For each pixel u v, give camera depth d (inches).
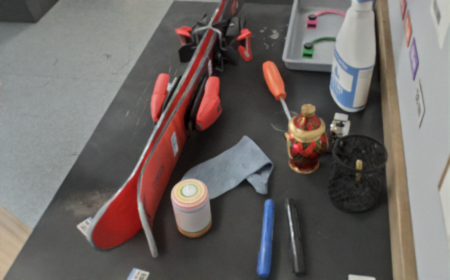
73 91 100.94
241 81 39.72
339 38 33.66
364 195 29.53
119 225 26.89
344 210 28.69
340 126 31.79
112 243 27.09
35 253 27.95
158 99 33.79
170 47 44.56
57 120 93.80
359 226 27.94
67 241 28.45
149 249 27.65
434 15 22.64
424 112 22.71
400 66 30.79
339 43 33.71
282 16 47.72
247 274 26.02
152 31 118.33
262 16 47.98
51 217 29.93
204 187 26.86
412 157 24.48
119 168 32.85
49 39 118.56
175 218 29.25
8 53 114.64
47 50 114.55
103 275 26.54
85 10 129.44
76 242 28.36
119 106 38.18
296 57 41.65
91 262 27.23
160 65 42.34
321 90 38.09
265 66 38.90
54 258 27.60
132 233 28.11
